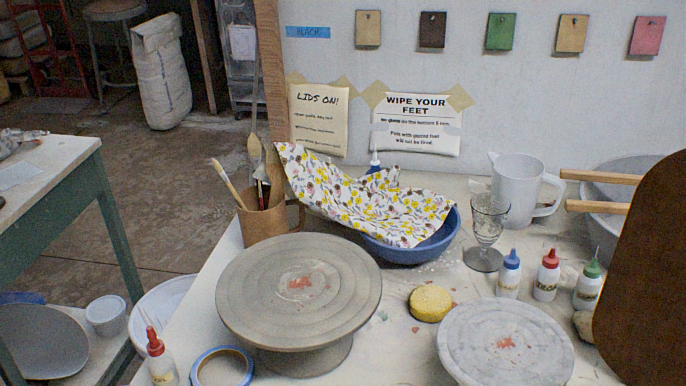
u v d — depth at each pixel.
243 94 3.234
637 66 1.108
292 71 1.278
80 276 2.287
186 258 2.347
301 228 1.128
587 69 1.132
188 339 0.953
